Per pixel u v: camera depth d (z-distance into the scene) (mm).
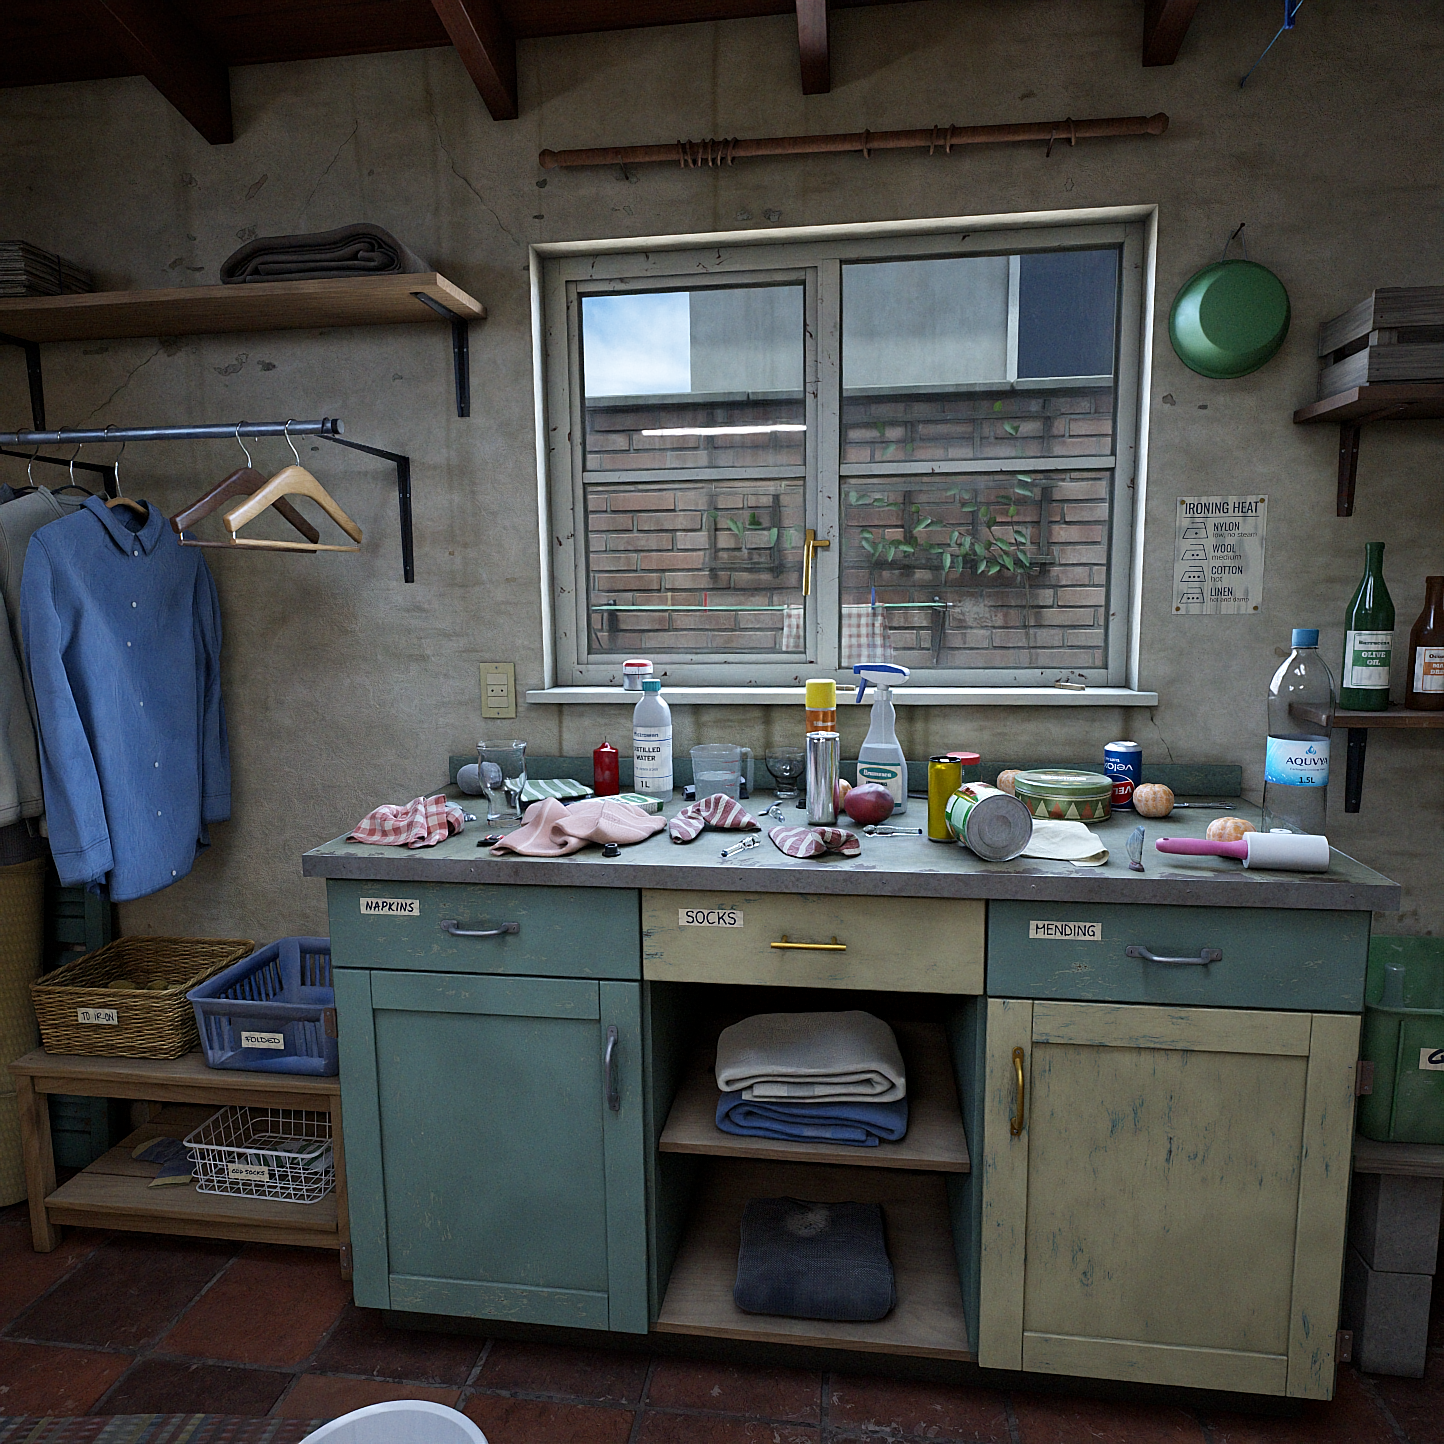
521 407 2038
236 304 1897
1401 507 1830
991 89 1836
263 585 2171
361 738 2185
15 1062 1965
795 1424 1576
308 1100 1880
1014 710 1978
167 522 1982
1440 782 1883
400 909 1594
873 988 1500
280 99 2025
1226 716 1922
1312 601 1873
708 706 2065
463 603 2111
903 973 1490
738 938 1520
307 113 2021
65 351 2164
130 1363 1717
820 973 1509
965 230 1954
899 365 5195
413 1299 1687
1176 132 1802
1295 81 1764
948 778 1581
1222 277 1758
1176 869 1439
